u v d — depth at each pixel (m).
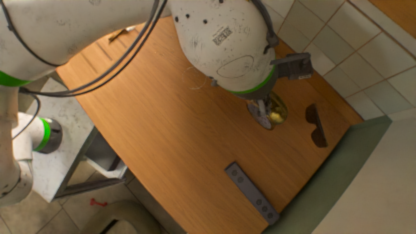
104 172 1.326
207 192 0.593
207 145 0.623
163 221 1.400
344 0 0.369
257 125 0.637
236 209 0.582
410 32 0.158
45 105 0.777
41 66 0.274
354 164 0.502
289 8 0.503
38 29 0.236
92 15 0.248
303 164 0.611
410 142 0.382
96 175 1.464
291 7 0.497
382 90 0.446
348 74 0.504
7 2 0.232
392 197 0.322
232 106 0.650
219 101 0.653
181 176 0.603
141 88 0.661
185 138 0.627
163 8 0.240
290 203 0.638
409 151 0.367
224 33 0.178
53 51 0.263
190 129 0.633
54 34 0.246
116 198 1.429
